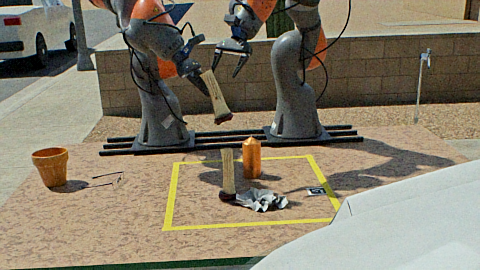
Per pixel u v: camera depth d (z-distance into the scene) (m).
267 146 2.415
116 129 5.882
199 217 1.753
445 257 0.824
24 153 5.258
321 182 1.975
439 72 6.237
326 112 6.032
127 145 2.519
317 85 6.327
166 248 1.568
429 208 1.008
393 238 0.940
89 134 5.753
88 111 6.794
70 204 1.922
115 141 2.617
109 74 6.282
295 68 2.305
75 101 7.438
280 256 1.050
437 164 2.090
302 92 2.343
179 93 6.384
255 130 2.599
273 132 2.460
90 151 2.508
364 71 6.245
